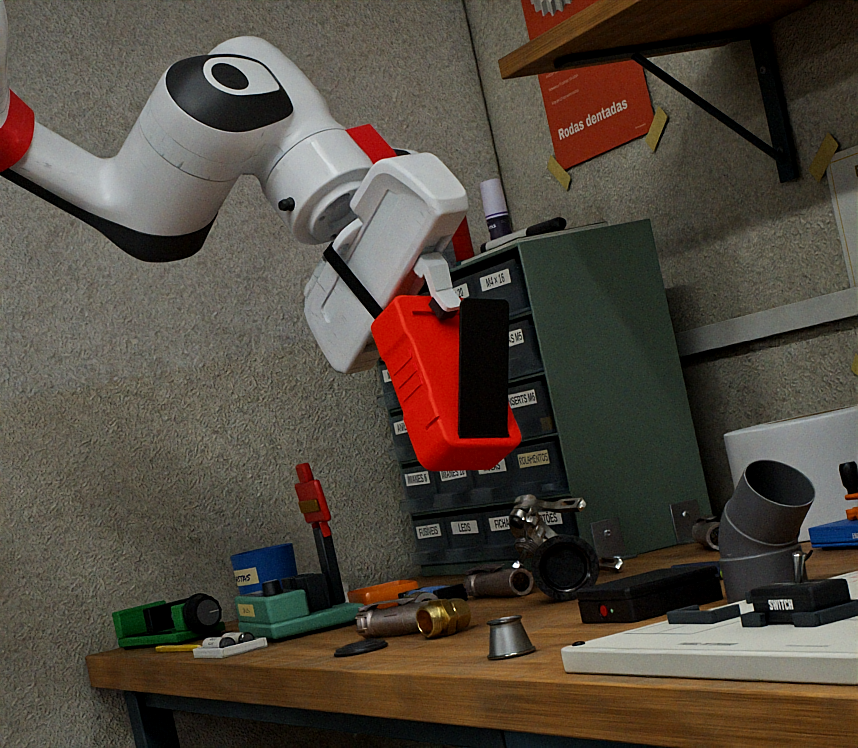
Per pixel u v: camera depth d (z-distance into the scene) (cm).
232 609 227.4
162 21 228.8
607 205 221.3
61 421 222.3
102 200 160.4
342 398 233.3
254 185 231.3
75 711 220.9
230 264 229.8
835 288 187.5
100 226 161.6
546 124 229.8
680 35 183.6
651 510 196.2
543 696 119.8
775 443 171.2
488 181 216.9
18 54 223.2
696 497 197.9
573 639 136.4
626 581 143.1
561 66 182.7
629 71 211.1
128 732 222.7
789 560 133.4
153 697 211.5
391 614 164.6
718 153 200.2
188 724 224.9
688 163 205.4
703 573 140.5
